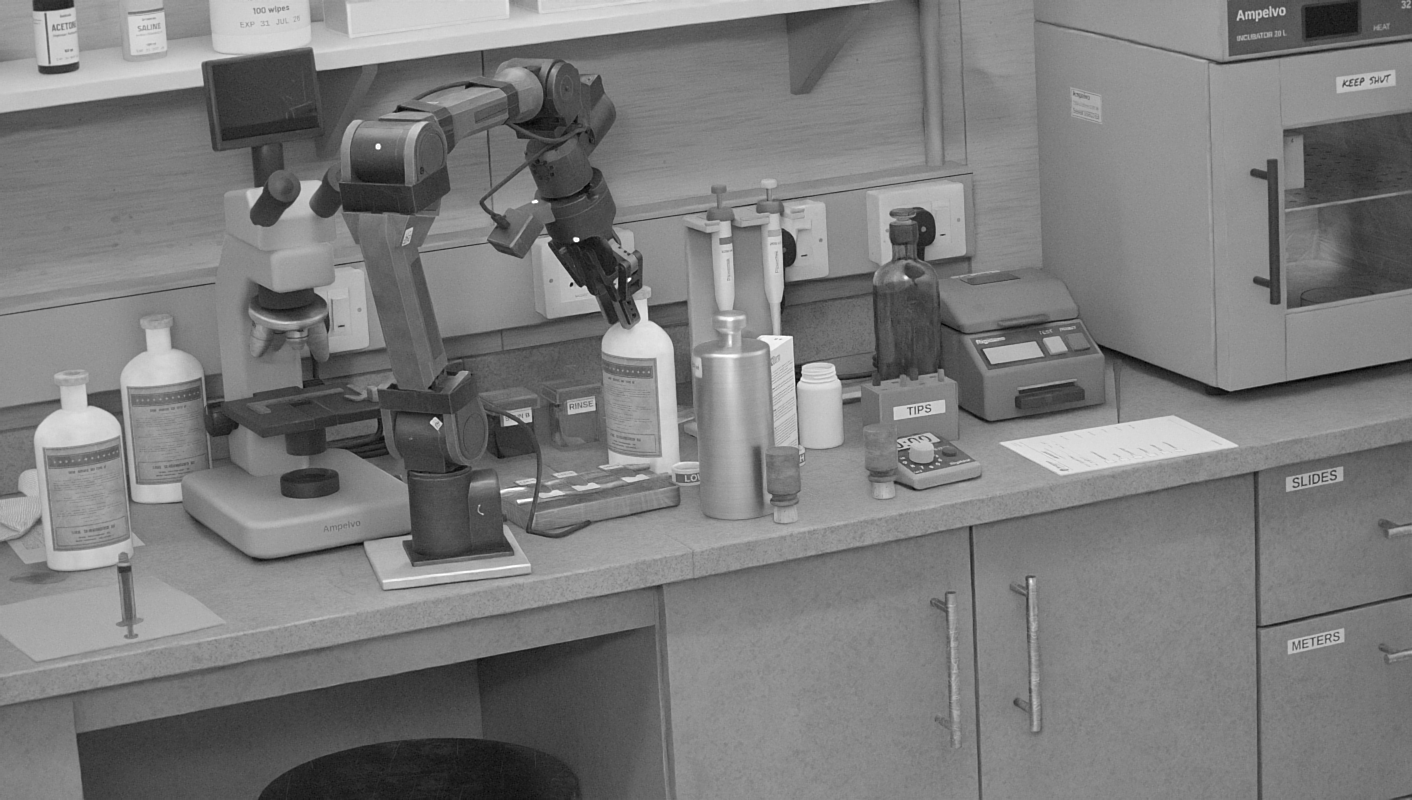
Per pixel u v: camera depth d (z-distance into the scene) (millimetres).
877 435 3653
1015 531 3738
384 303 3419
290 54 3593
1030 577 3709
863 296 4267
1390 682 3991
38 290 3856
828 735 3693
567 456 3904
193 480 3714
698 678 3615
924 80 4243
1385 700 3993
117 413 3910
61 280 3865
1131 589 3815
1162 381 4079
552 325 4123
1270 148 3897
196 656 3340
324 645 3393
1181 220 3974
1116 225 4106
